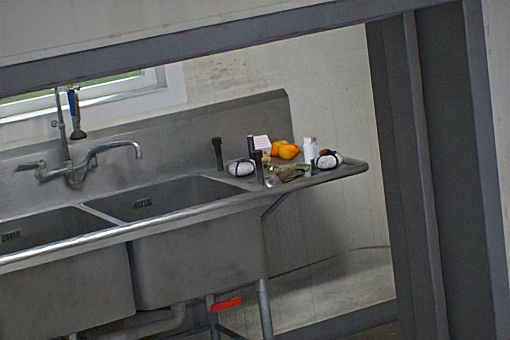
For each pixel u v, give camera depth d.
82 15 1.109
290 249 6.449
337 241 6.556
